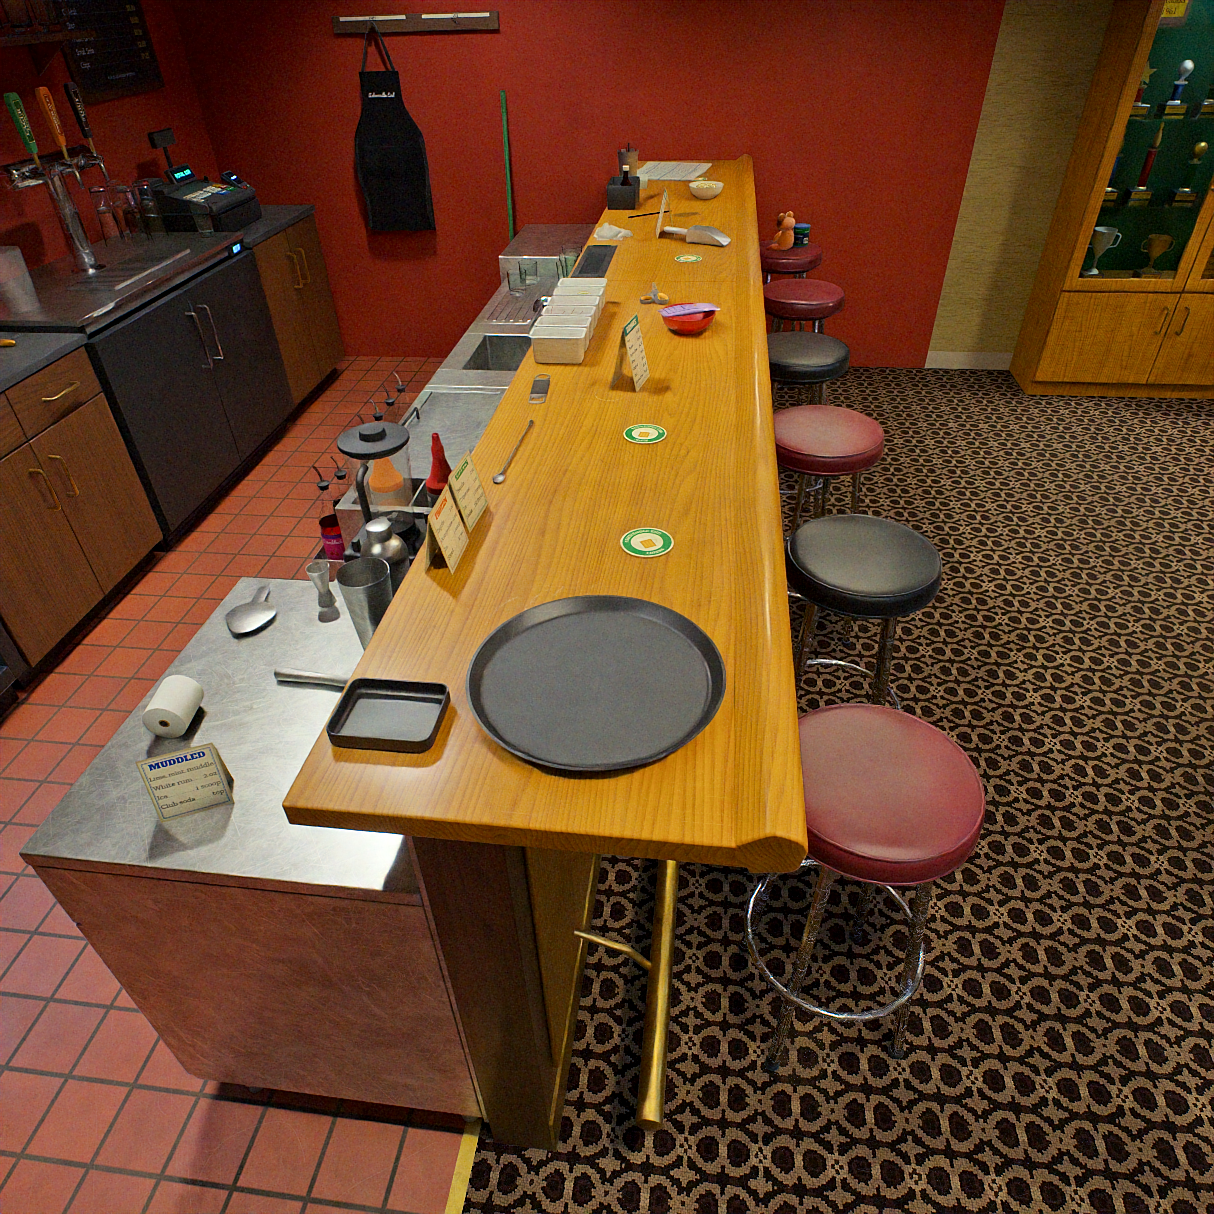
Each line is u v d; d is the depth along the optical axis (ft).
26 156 10.888
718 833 3.071
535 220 14.837
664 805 3.181
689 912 6.707
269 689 4.794
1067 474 12.184
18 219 10.822
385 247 15.480
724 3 12.565
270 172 14.931
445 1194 5.202
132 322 9.968
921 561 6.175
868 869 4.210
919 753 4.674
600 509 4.950
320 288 14.771
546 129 13.925
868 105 13.119
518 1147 5.398
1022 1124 5.418
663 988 5.495
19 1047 6.006
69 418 9.161
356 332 16.588
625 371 6.648
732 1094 5.614
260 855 3.881
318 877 3.776
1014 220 13.837
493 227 15.005
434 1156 5.371
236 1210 5.167
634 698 3.634
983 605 9.776
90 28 11.749
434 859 3.504
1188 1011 5.963
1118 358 13.725
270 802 4.131
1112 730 8.142
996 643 9.227
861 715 4.931
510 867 3.542
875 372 15.428
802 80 13.032
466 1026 4.432
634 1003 6.129
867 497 11.830
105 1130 5.552
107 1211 5.183
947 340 15.171
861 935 6.462
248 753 4.399
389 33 13.376
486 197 14.708
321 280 14.790
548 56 13.282
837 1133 5.408
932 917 6.608
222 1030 4.888
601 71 13.313
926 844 4.206
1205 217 12.325
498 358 10.394
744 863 3.079
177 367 10.855
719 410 6.009
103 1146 5.475
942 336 15.139
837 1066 5.737
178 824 4.039
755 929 6.201
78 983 6.381
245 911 3.987
